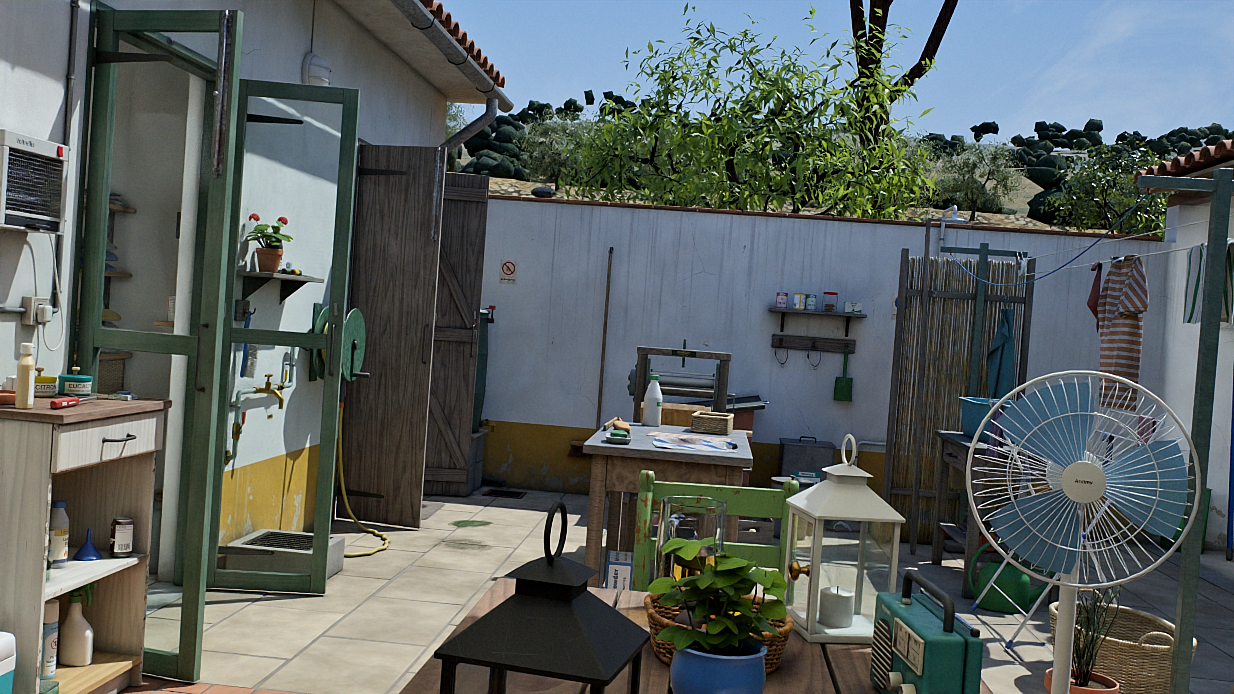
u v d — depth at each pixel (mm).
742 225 7693
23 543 2908
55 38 3387
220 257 3471
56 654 3409
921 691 1382
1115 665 3840
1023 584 5253
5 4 3145
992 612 5238
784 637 1625
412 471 6166
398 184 6186
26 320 3320
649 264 7759
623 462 3682
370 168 6232
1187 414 7425
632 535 5526
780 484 6669
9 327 3271
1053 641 4218
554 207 7818
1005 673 4276
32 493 2904
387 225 6205
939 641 1375
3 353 3253
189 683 3519
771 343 7685
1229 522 7075
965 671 1380
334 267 4622
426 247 6142
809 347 7644
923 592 1581
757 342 7694
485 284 7874
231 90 3460
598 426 7745
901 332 6763
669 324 7751
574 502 7458
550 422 7843
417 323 6157
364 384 6244
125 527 3370
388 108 6717
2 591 2916
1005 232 7522
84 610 3469
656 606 1770
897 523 1814
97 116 3592
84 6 3525
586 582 1002
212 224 3479
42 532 2903
